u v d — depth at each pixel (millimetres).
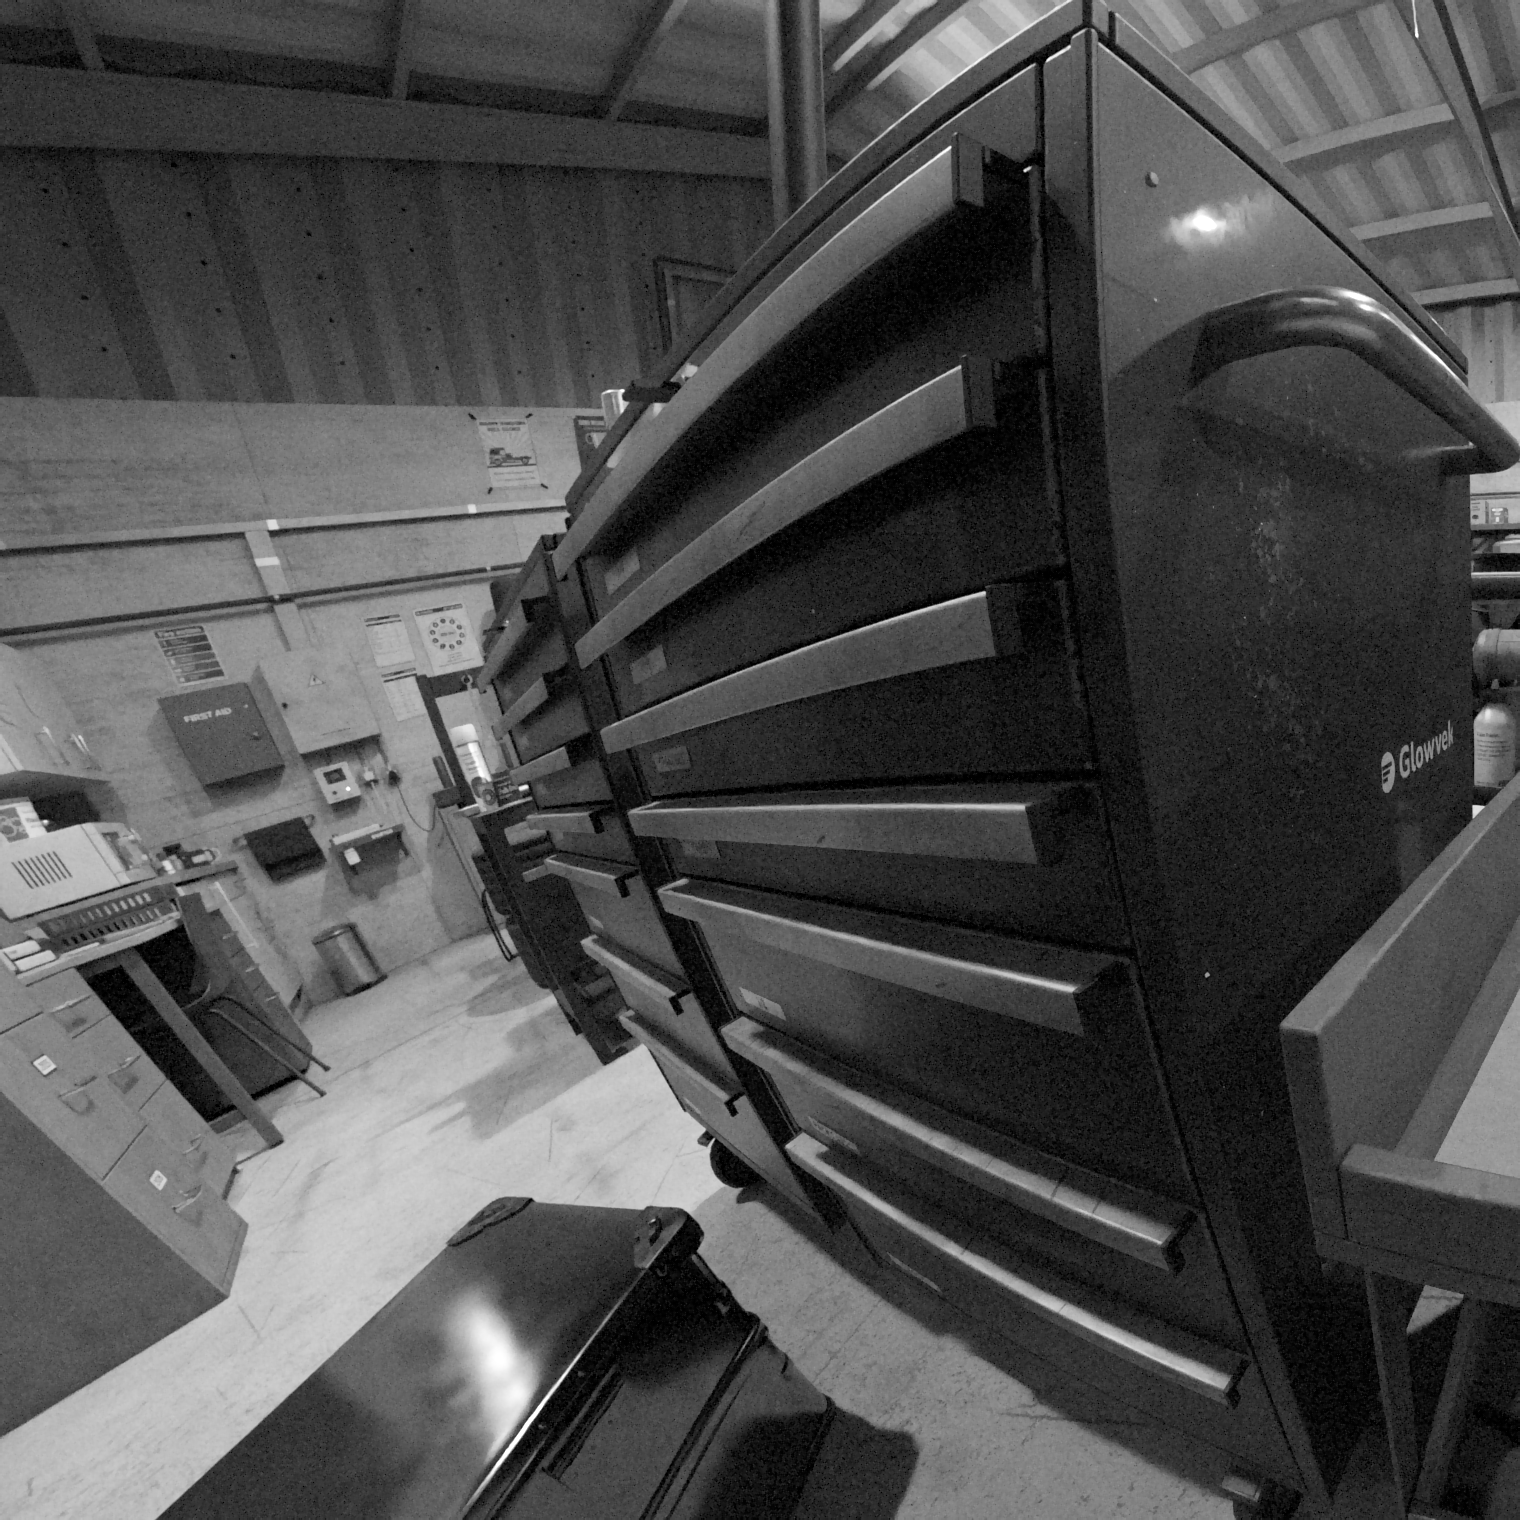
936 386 149
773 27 455
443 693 928
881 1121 387
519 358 1873
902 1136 382
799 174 605
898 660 202
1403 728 442
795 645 255
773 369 187
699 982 549
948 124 125
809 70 524
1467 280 5632
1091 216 134
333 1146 822
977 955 275
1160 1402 506
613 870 500
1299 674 309
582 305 2058
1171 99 142
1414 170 4092
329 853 1599
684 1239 476
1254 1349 389
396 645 1738
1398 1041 230
